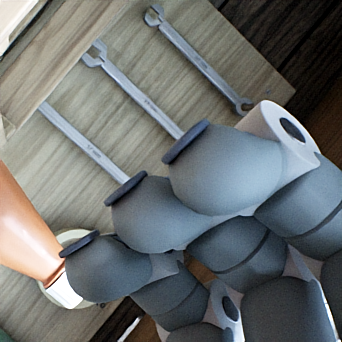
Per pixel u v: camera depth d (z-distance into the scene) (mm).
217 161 106
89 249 149
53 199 592
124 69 593
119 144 600
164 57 600
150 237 132
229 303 184
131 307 639
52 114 556
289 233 137
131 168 605
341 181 128
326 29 650
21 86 475
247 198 111
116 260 148
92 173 597
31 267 286
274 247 157
